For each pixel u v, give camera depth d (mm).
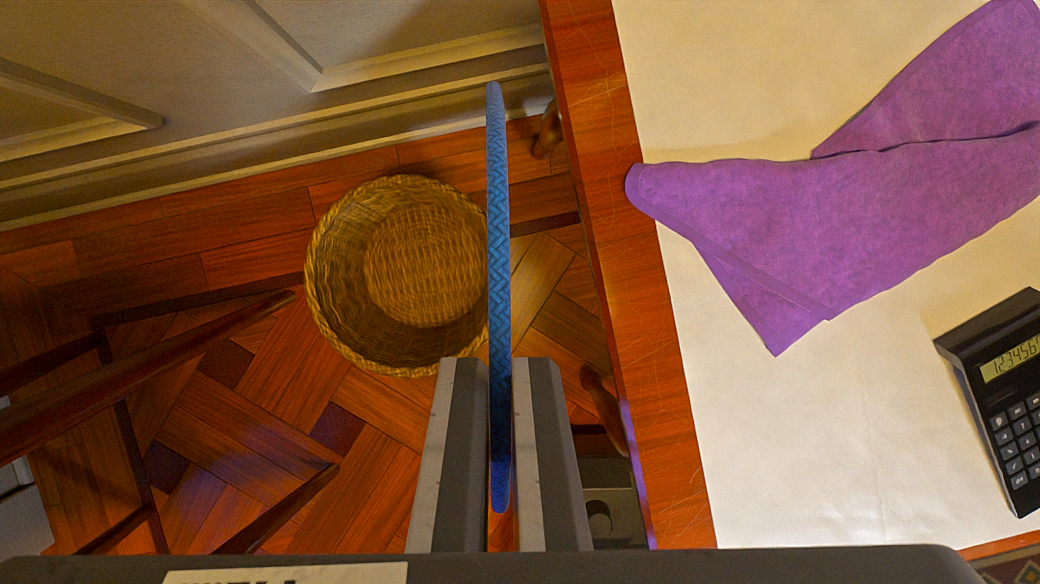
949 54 457
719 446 481
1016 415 469
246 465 1156
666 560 60
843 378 479
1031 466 481
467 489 85
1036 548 1234
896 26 455
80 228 1103
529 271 1144
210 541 1167
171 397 1139
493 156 123
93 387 625
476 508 83
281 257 1123
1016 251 474
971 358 456
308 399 1150
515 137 1121
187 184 1087
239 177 1096
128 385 673
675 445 480
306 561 59
